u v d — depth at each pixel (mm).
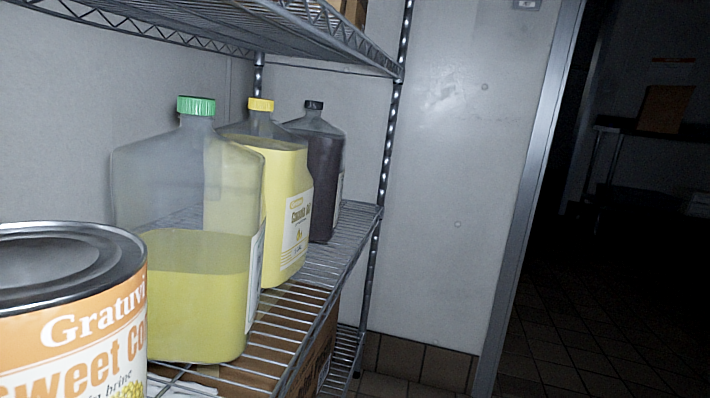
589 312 2143
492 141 1225
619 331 1989
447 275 1342
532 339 1816
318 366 1010
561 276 2578
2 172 616
